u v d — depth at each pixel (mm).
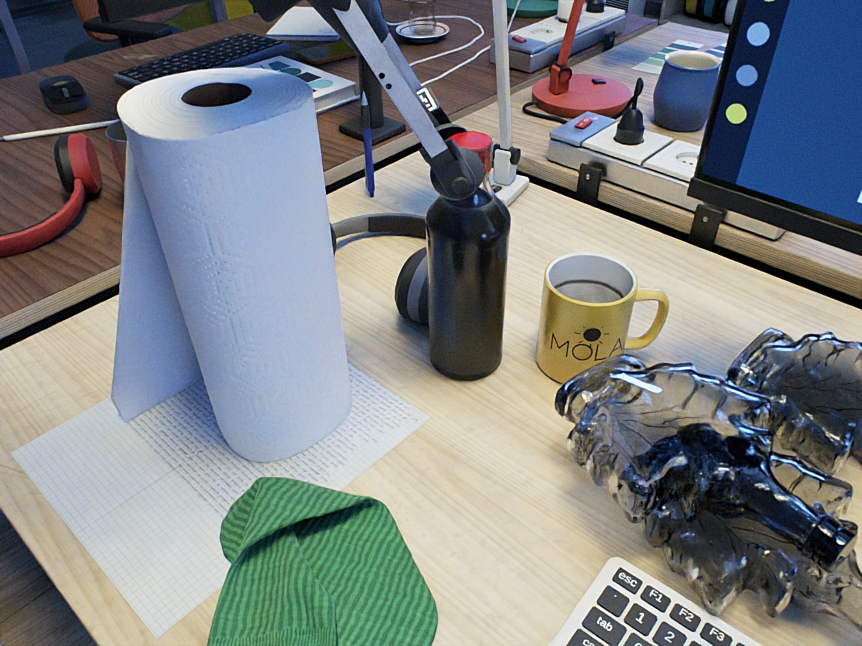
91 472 553
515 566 484
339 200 893
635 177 846
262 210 426
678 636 426
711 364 642
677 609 440
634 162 843
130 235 497
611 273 618
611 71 1193
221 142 387
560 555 490
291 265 463
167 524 514
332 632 435
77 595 471
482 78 1174
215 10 3324
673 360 647
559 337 593
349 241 816
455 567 484
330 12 393
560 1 1253
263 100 422
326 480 544
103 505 528
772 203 489
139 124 396
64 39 3805
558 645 425
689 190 526
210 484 542
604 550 493
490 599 465
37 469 556
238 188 408
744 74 459
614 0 3779
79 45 3646
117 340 550
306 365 520
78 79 1196
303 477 546
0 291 713
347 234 799
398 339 676
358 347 668
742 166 490
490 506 523
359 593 464
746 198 498
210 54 1242
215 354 487
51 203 856
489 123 1028
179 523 515
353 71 1209
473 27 1401
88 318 708
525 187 903
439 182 497
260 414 522
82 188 821
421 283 643
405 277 648
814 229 476
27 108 1097
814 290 788
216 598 468
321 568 480
